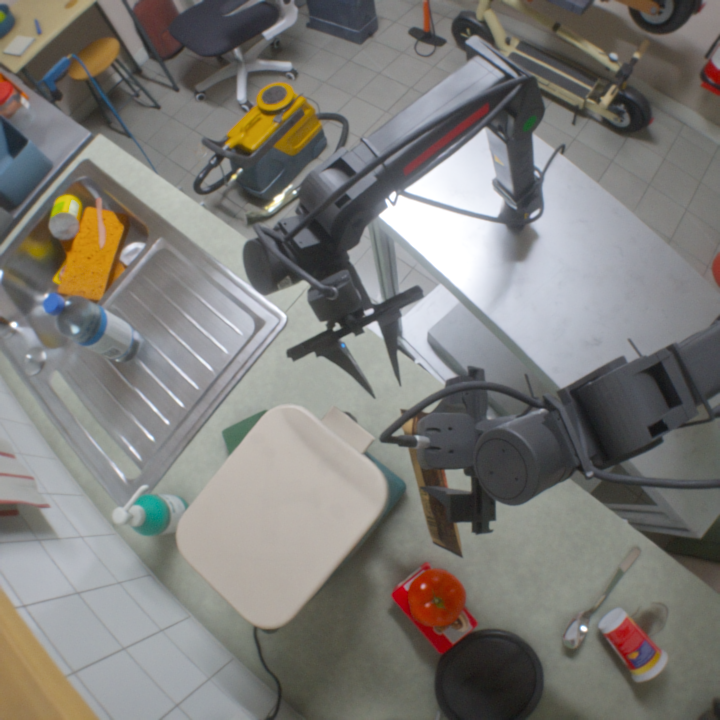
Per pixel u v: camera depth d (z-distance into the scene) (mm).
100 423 882
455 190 898
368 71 2213
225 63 2375
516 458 332
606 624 637
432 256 863
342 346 541
